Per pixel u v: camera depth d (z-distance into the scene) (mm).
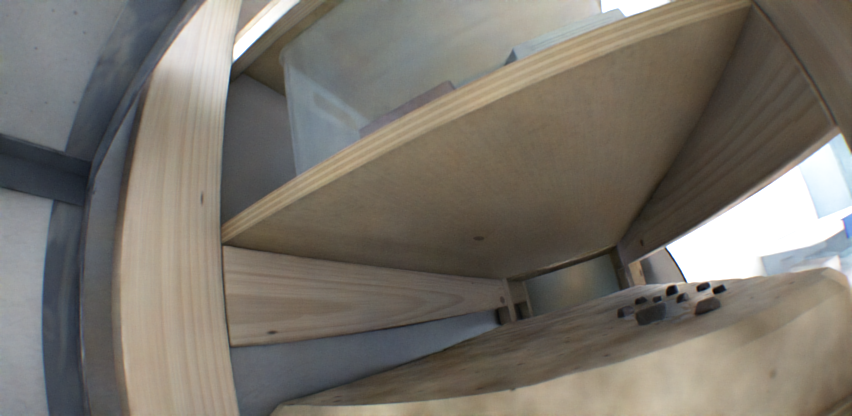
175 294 211
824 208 705
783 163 117
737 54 124
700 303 149
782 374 76
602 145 233
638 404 112
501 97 158
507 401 144
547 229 484
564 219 446
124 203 198
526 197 317
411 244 395
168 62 252
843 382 53
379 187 231
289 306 308
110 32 105
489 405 147
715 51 128
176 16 109
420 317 525
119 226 197
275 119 432
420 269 567
